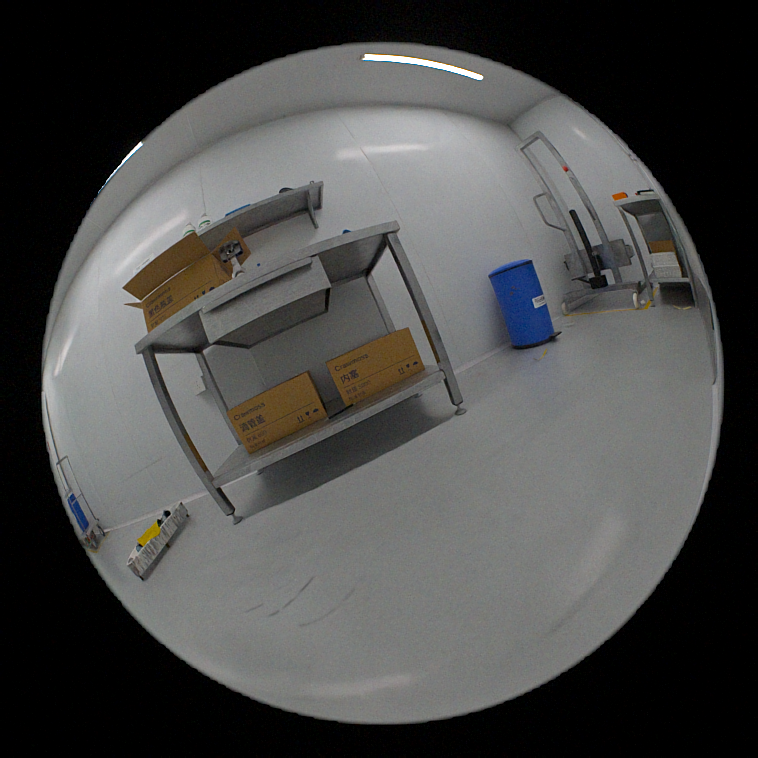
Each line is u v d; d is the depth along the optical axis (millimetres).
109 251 709
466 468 599
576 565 212
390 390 925
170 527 687
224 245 638
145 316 612
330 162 1127
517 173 1502
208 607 310
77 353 699
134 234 794
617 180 778
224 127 710
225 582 418
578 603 145
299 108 902
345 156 1143
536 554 280
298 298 712
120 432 939
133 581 284
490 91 775
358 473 811
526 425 643
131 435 975
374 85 804
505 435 652
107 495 861
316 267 714
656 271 664
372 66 495
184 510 860
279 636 251
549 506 356
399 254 786
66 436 601
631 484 258
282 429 896
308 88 664
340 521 588
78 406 735
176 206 884
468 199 1395
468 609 244
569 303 1637
